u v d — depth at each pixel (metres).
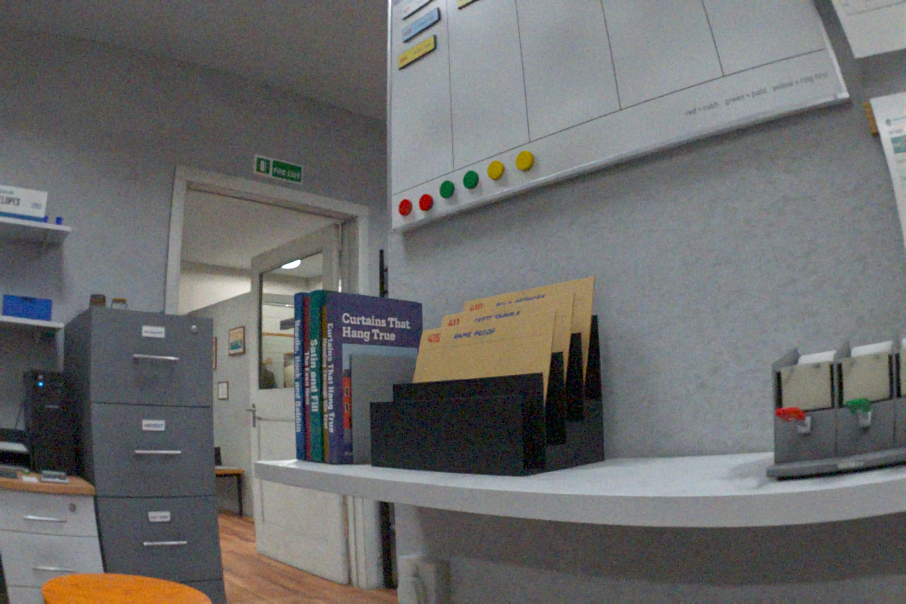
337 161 3.467
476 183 0.977
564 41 0.881
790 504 0.361
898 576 0.471
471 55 1.021
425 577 0.953
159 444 1.924
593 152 0.831
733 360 0.685
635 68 0.790
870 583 0.496
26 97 2.181
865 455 0.367
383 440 0.794
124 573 1.714
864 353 0.447
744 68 0.673
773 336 0.651
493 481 0.607
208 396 2.089
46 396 1.757
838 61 0.594
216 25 2.577
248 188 3.023
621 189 0.820
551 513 0.504
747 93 0.671
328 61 3.022
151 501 1.858
